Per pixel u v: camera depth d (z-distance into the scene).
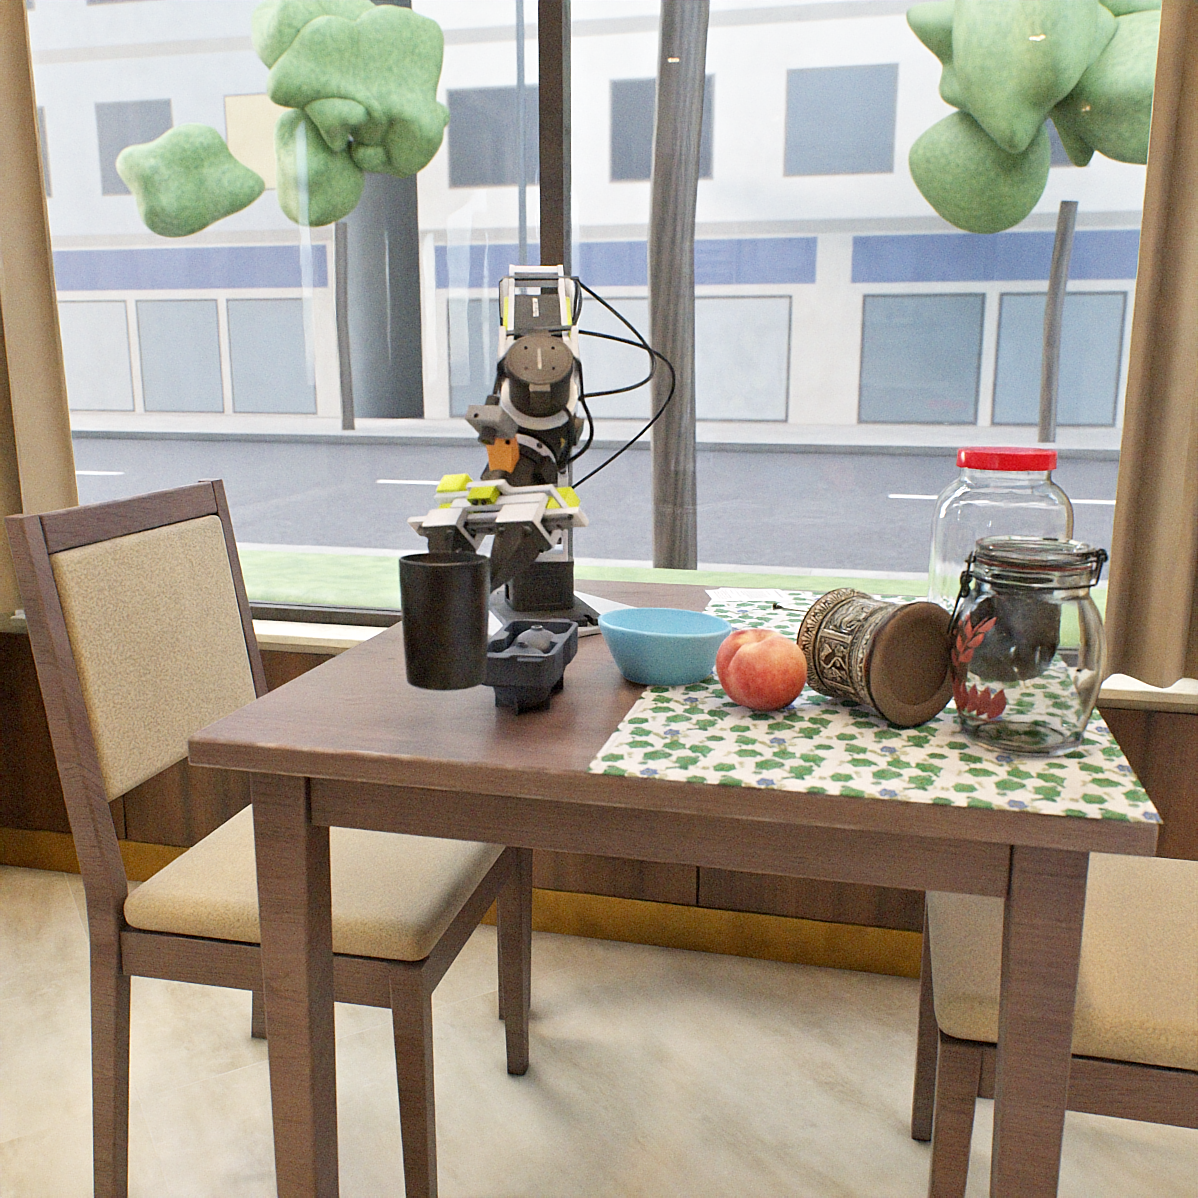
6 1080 1.784
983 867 0.977
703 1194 1.543
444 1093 1.754
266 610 2.366
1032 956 0.972
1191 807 1.904
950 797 0.936
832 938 2.101
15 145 2.129
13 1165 1.597
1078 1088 1.162
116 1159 1.484
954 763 1.014
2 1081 1.782
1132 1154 1.621
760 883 2.116
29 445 2.219
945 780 0.973
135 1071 1.807
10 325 2.167
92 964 1.425
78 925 2.269
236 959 1.384
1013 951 0.975
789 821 0.959
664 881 2.162
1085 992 1.186
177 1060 1.835
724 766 1.006
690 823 1.034
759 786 0.959
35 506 2.241
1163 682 1.787
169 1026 1.928
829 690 1.179
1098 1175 1.580
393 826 1.109
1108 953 1.263
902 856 0.992
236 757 1.077
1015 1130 1.006
